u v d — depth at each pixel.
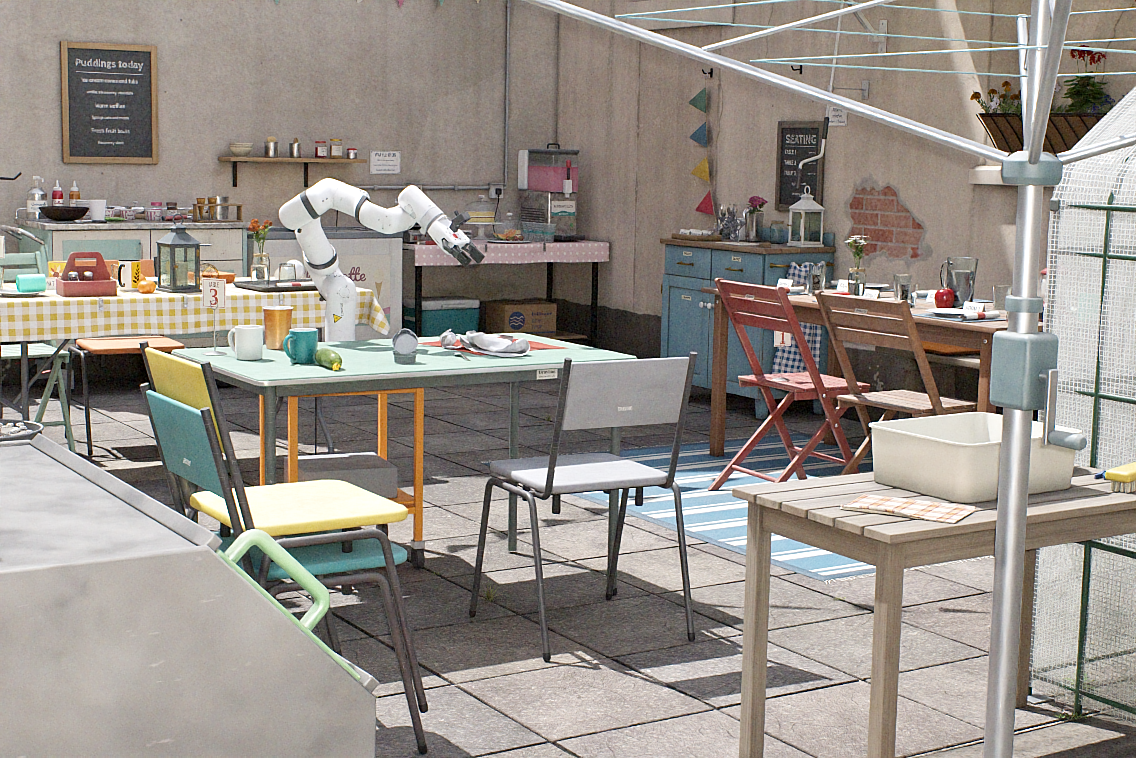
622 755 3.782
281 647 1.427
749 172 9.162
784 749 3.842
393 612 3.670
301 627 1.451
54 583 1.316
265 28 9.688
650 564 5.514
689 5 9.498
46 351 7.062
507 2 10.482
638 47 9.981
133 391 9.009
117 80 9.266
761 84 9.032
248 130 9.712
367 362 4.767
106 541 1.410
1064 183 4.076
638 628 4.780
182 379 3.556
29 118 9.052
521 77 10.621
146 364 3.736
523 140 10.686
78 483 1.642
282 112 9.808
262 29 9.679
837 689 4.277
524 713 4.047
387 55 10.114
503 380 4.822
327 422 8.151
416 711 3.733
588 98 10.469
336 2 9.898
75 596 1.326
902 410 5.972
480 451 7.469
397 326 9.689
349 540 3.597
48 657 1.321
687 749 3.828
